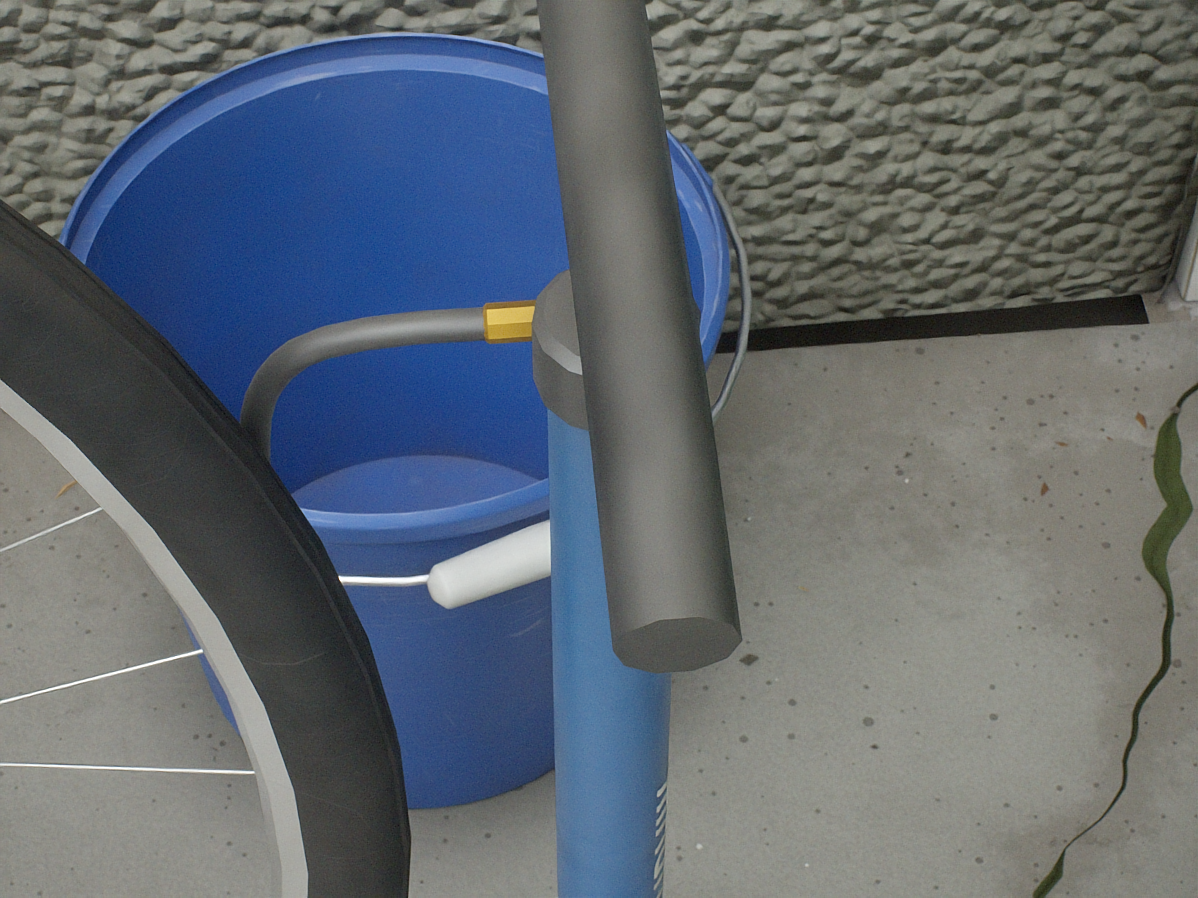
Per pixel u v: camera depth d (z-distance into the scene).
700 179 1.116
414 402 1.330
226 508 0.727
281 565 0.744
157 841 1.216
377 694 0.793
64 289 0.688
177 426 0.712
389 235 1.252
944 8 1.249
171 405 0.710
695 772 1.240
